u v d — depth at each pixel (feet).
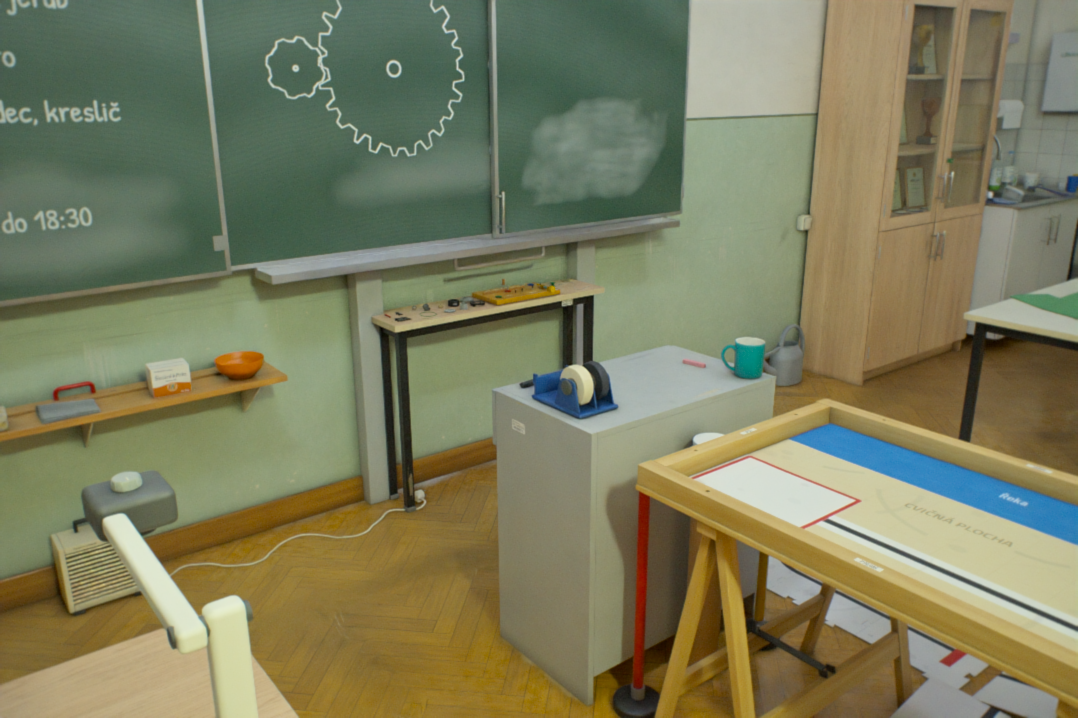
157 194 8.155
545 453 7.072
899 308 14.960
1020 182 19.139
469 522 10.333
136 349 8.880
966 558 5.222
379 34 9.327
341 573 9.271
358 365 10.304
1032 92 18.614
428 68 9.768
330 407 10.380
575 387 6.817
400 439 10.370
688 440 7.261
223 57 8.424
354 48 9.195
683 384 7.607
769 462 6.549
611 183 11.680
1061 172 18.456
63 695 3.718
